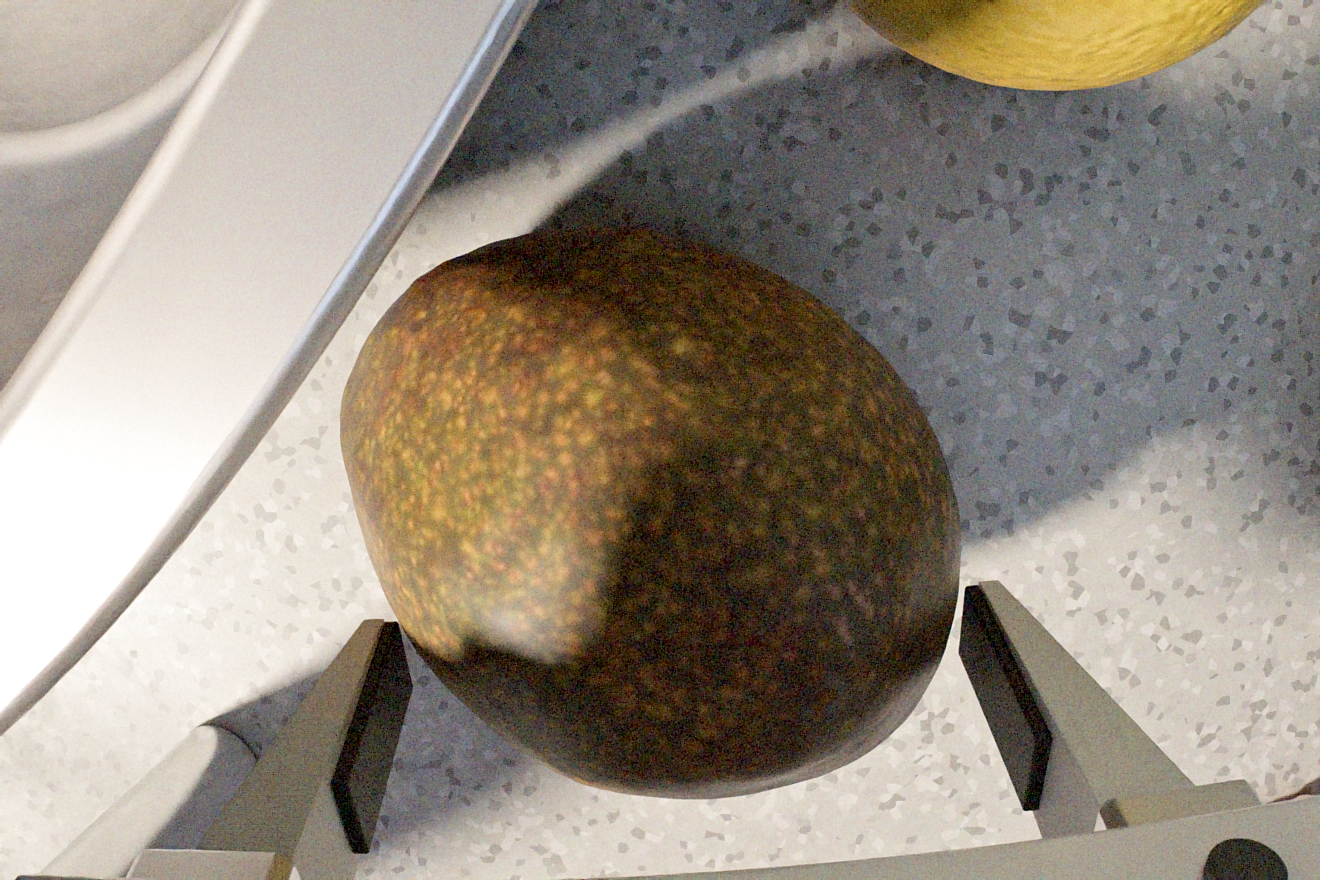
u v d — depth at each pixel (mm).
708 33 170
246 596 192
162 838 162
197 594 192
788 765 117
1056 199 172
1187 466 180
